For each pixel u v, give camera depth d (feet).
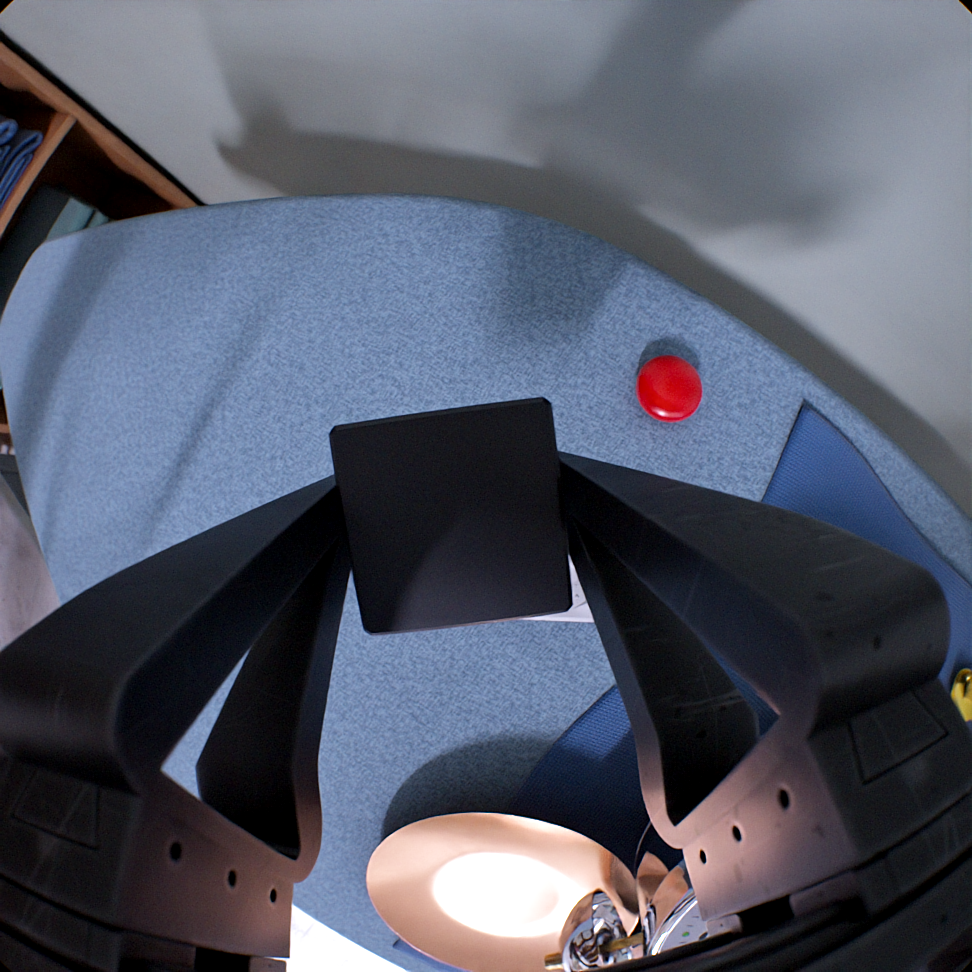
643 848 0.459
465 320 0.607
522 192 0.832
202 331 0.660
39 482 0.704
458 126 0.714
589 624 0.570
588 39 0.401
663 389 0.536
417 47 0.539
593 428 0.580
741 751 0.200
